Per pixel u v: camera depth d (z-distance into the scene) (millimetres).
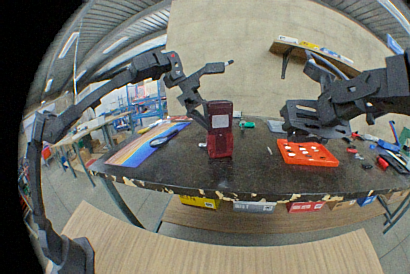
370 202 931
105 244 172
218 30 578
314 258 233
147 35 2359
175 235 862
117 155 356
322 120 168
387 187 275
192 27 543
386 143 675
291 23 518
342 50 566
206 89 833
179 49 639
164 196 1201
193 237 878
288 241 892
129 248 199
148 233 256
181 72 224
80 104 79
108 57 2322
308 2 362
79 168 999
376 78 62
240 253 254
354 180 312
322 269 203
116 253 170
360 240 245
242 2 430
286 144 472
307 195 269
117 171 280
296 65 710
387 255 517
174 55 200
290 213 924
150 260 196
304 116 183
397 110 61
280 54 676
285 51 613
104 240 180
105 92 119
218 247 263
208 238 890
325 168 362
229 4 440
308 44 507
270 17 506
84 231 157
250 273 213
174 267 200
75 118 76
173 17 456
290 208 890
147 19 1405
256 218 884
